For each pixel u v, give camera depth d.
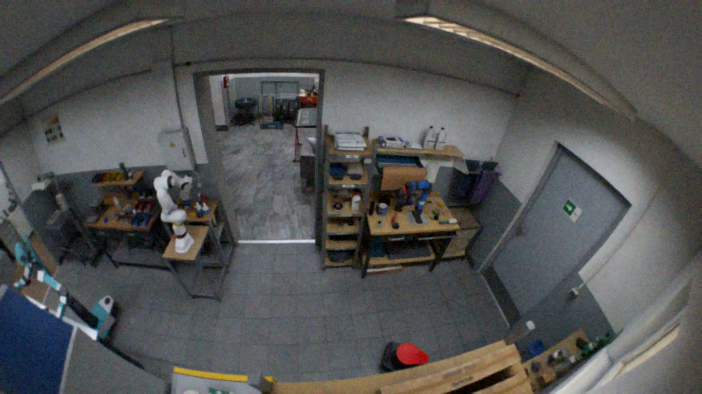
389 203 2.639
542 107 1.925
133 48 1.244
